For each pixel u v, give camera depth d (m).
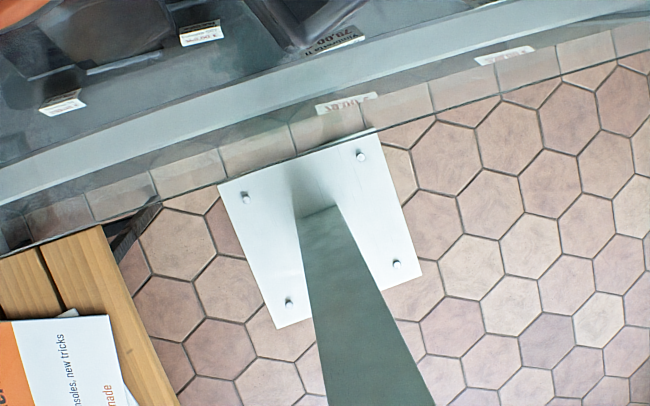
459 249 1.293
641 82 1.239
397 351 0.601
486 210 1.277
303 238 1.083
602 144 1.267
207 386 1.317
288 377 1.332
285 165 1.192
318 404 1.359
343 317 0.720
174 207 1.202
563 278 1.343
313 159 1.194
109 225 1.032
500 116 1.225
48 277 0.749
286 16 0.134
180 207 1.204
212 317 1.277
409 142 1.219
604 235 1.327
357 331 0.673
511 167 1.257
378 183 1.222
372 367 0.589
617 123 1.258
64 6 0.318
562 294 1.354
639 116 1.259
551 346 1.390
